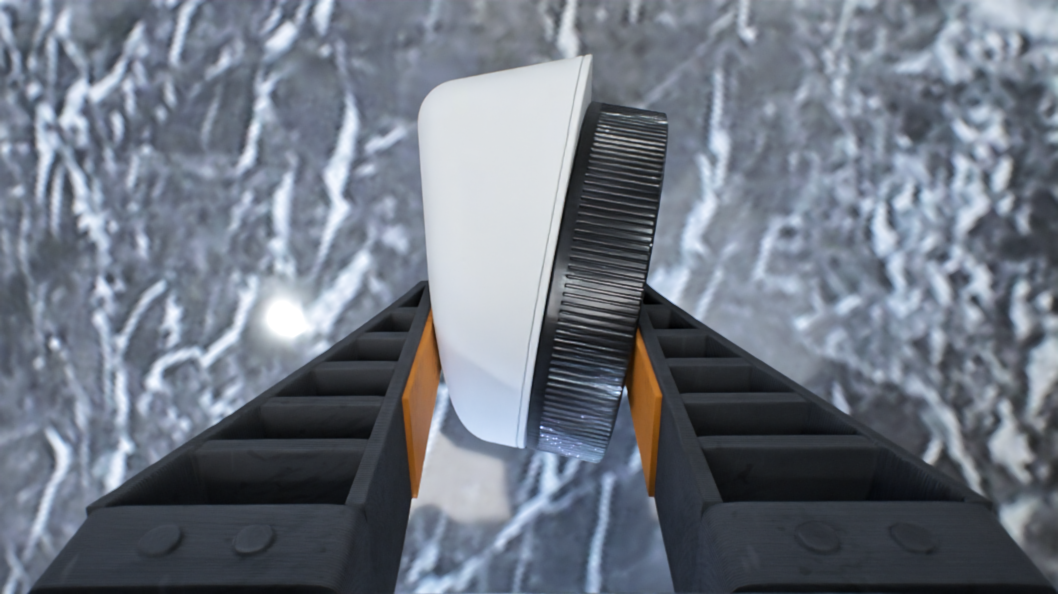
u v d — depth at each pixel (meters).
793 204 0.203
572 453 0.150
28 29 0.224
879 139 0.201
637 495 0.204
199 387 0.216
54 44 0.223
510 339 0.130
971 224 0.199
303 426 0.109
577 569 0.205
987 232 0.198
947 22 0.201
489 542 0.207
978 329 0.198
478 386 0.137
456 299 0.130
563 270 0.127
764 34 0.205
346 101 0.214
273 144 0.216
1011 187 0.198
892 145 0.201
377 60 0.214
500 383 0.135
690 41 0.206
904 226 0.200
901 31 0.202
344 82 0.215
